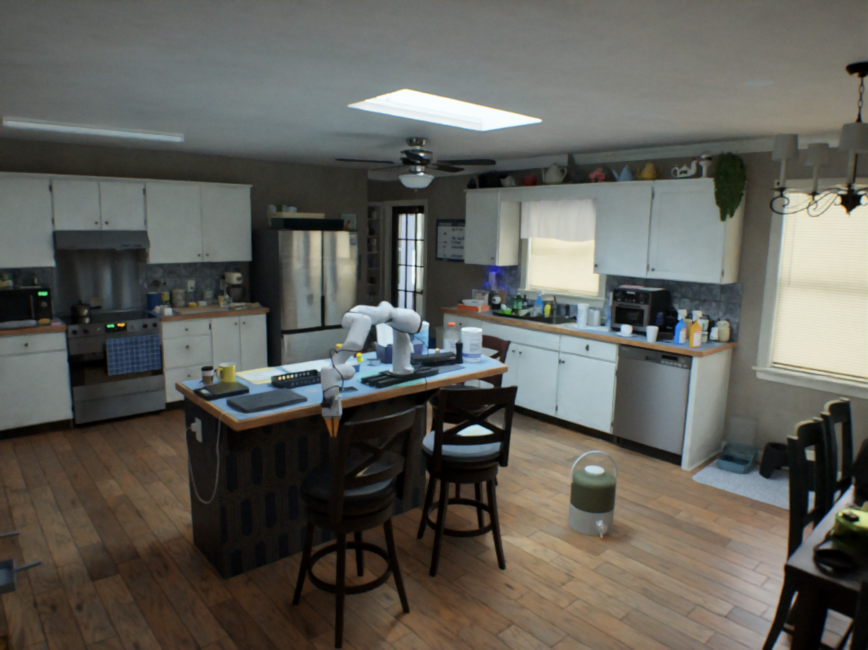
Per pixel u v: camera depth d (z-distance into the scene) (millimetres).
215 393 2698
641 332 4623
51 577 2754
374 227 7760
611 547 3173
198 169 5813
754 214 4282
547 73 2637
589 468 3380
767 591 2756
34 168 4872
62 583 2711
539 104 3293
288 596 2694
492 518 2941
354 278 6228
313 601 2663
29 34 2109
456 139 4648
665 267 4528
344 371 2574
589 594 2748
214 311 5541
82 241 4820
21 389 4504
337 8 1892
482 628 2500
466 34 2132
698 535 3300
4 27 2022
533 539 3254
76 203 4853
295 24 2047
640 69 2518
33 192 4630
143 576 2804
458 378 3246
